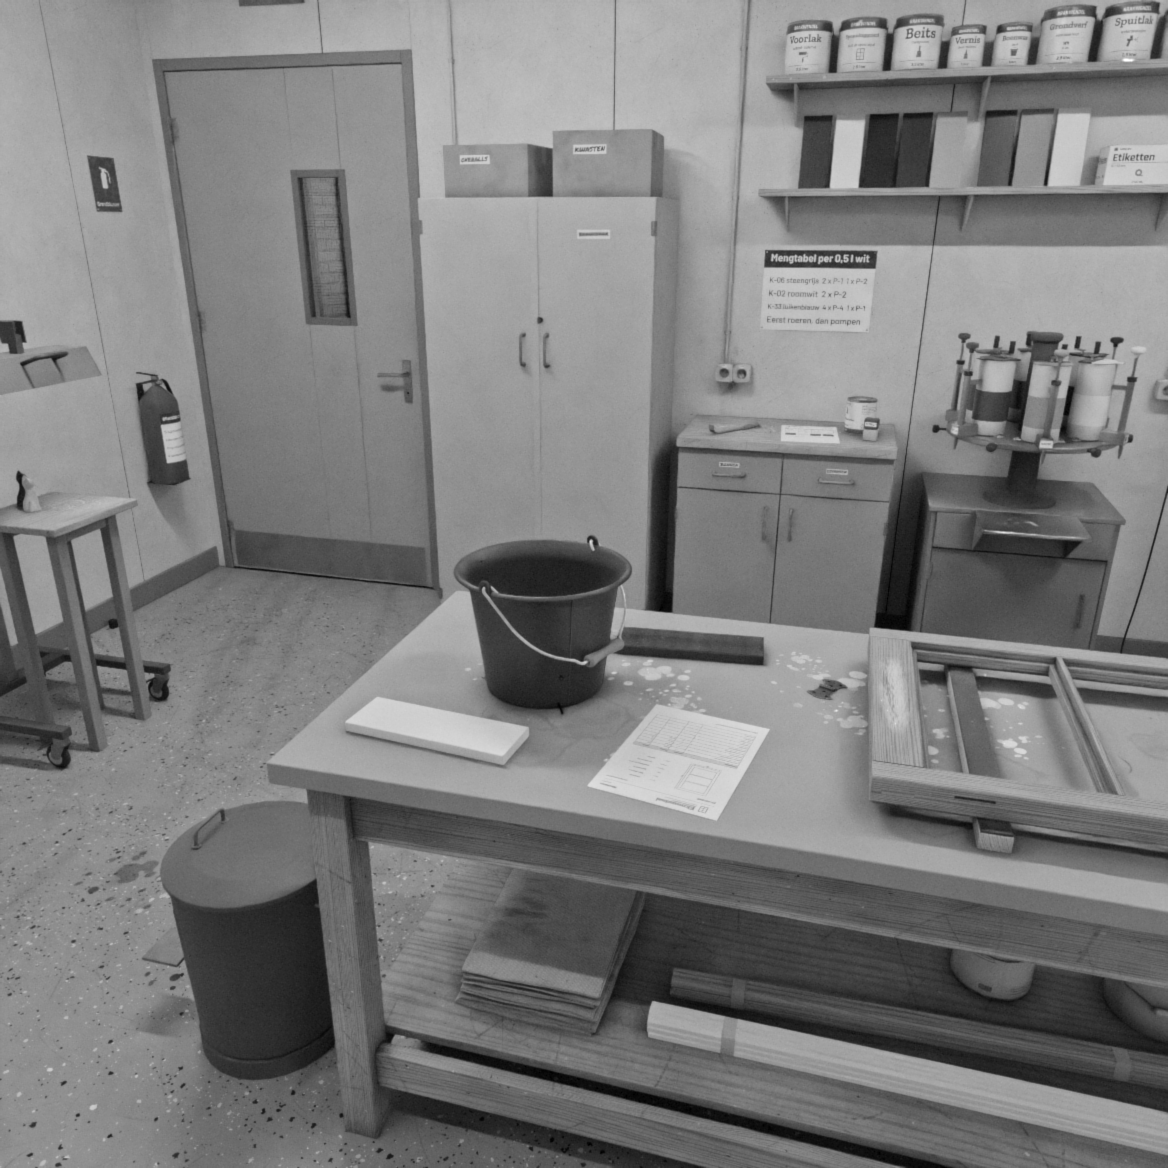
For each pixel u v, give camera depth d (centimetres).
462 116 381.1
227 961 186.1
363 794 150.6
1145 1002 179.7
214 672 375.3
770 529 358.1
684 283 380.4
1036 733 163.3
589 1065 174.8
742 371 383.0
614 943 191.0
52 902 249.2
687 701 173.7
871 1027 181.3
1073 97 325.8
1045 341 317.1
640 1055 176.9
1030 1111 163.7
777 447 345.3
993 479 367.8
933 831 137.0
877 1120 164.6
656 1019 179.5
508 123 377.4
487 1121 188.9
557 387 361.1
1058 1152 159.4
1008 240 345.4
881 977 195.4
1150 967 131.4
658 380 363.7
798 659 190.5
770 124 352.8
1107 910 123.7
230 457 465.8
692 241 374.2
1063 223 339.1
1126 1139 160.5
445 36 372.5
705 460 355.6
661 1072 173.4
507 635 164.6
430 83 380.1
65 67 370.8
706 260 375.2
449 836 156.7
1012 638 342.7
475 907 214.6
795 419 387.2
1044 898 125.5
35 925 241.2
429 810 155.9
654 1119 166.7
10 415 361.1
